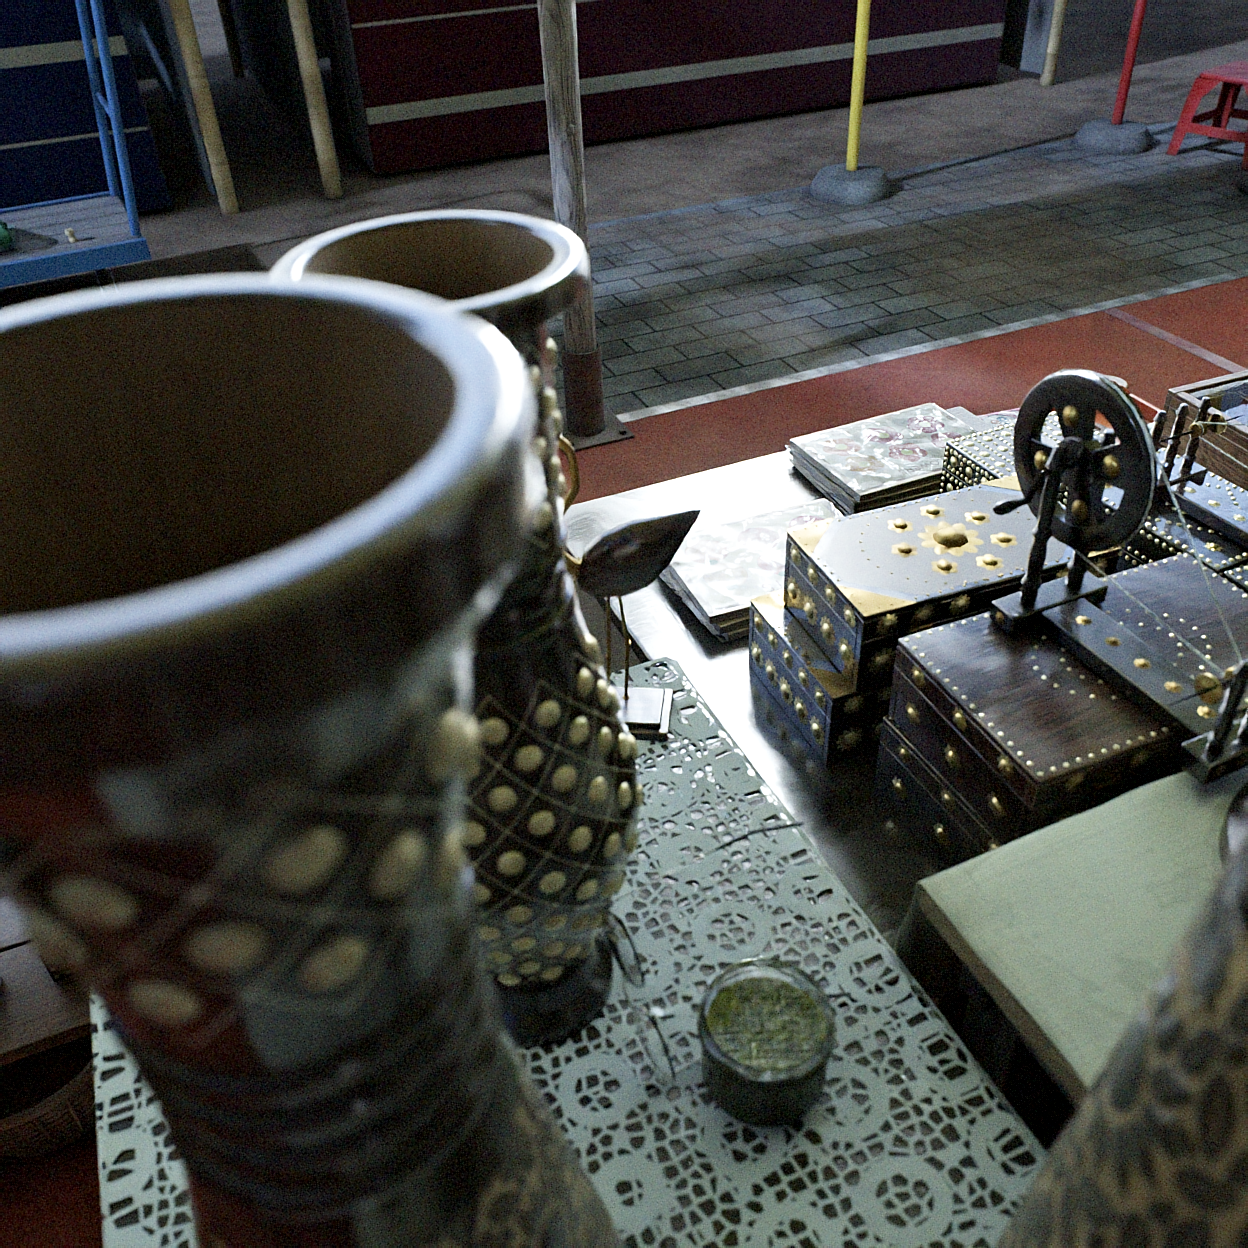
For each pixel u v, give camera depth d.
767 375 2.993
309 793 0.228
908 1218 0.651
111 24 3.966
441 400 0.260
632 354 3.135
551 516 0.539
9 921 1.229
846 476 1.404
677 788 0.933
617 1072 0.731
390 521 0.198
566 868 0.620
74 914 0.231
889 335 3.170
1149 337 3.093
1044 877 0.738
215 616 0.178
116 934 0.242
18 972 1.174
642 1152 0.688
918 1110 0.704
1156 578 0.975
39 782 0.180
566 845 0.614
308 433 0.300
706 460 2.640
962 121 5.001
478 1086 0.354
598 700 0.617
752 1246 0.642
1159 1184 0.326
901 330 3.194
